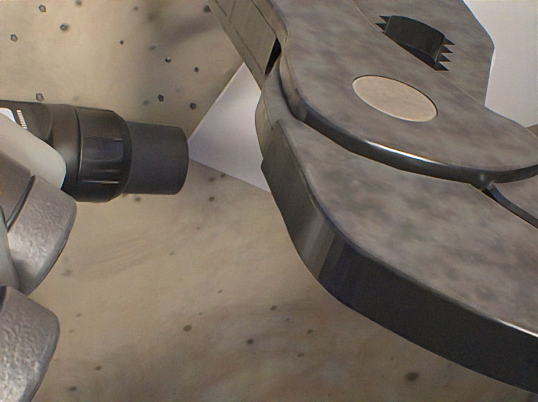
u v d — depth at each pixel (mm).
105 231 425
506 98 438
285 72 196
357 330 498
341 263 164
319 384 512
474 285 162
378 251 161
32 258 110
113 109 394
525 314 160
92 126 370
